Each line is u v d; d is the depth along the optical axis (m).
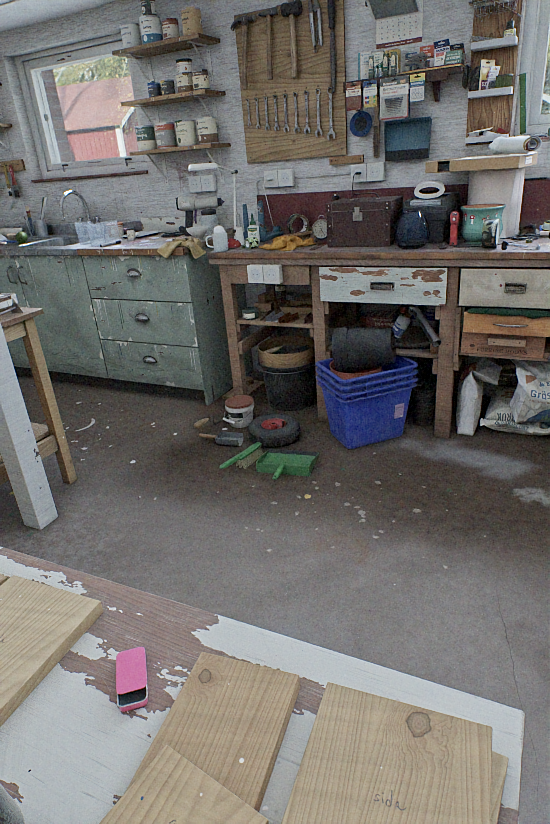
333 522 2.072
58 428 2.377
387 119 2.646
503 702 1.359
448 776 0.471
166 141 3.033
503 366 2.779
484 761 0.480
